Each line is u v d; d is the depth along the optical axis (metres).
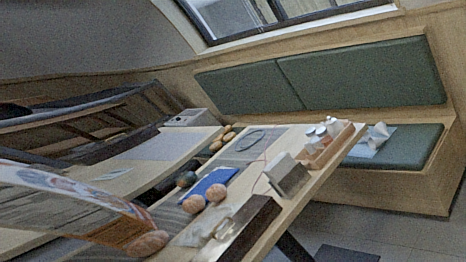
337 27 1.612
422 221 1.701
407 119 1.844
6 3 2.506
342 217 1.904
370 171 1.533
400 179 1.535
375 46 1.536
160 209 1.175
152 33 2.267
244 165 1.260
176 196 1.221
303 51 1.759
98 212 0.972
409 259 1.538
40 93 3.019
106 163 1.720
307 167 1.096
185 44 2.217
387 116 1.921
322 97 1.913
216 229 0.916
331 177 1.751
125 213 1.006
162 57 2.432
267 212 0.918
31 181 0.945
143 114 3.250
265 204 0.914
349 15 1.624
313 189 1.024
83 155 1.724
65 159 1.726
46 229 0.941
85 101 2.420
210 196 1.063
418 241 1.606
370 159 1.523
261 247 0.859
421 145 1.493
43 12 2.471
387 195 1.670
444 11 1.391
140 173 1.502
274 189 0.992
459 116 1.747
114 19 2.294
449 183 1.628
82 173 1.674
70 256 1.097
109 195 1.089
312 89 1.897
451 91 1.655
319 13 1.761
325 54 1.682
